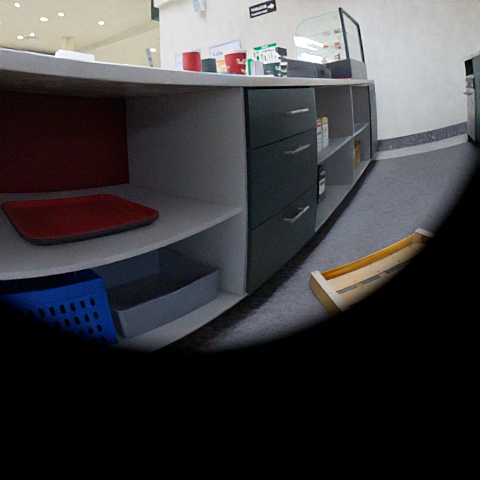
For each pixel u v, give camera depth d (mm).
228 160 867
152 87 739
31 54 462
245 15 4823
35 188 891
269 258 785
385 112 2954
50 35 9724
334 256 929
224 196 844
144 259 882
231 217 805
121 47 10712
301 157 1069
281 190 914
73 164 1035
